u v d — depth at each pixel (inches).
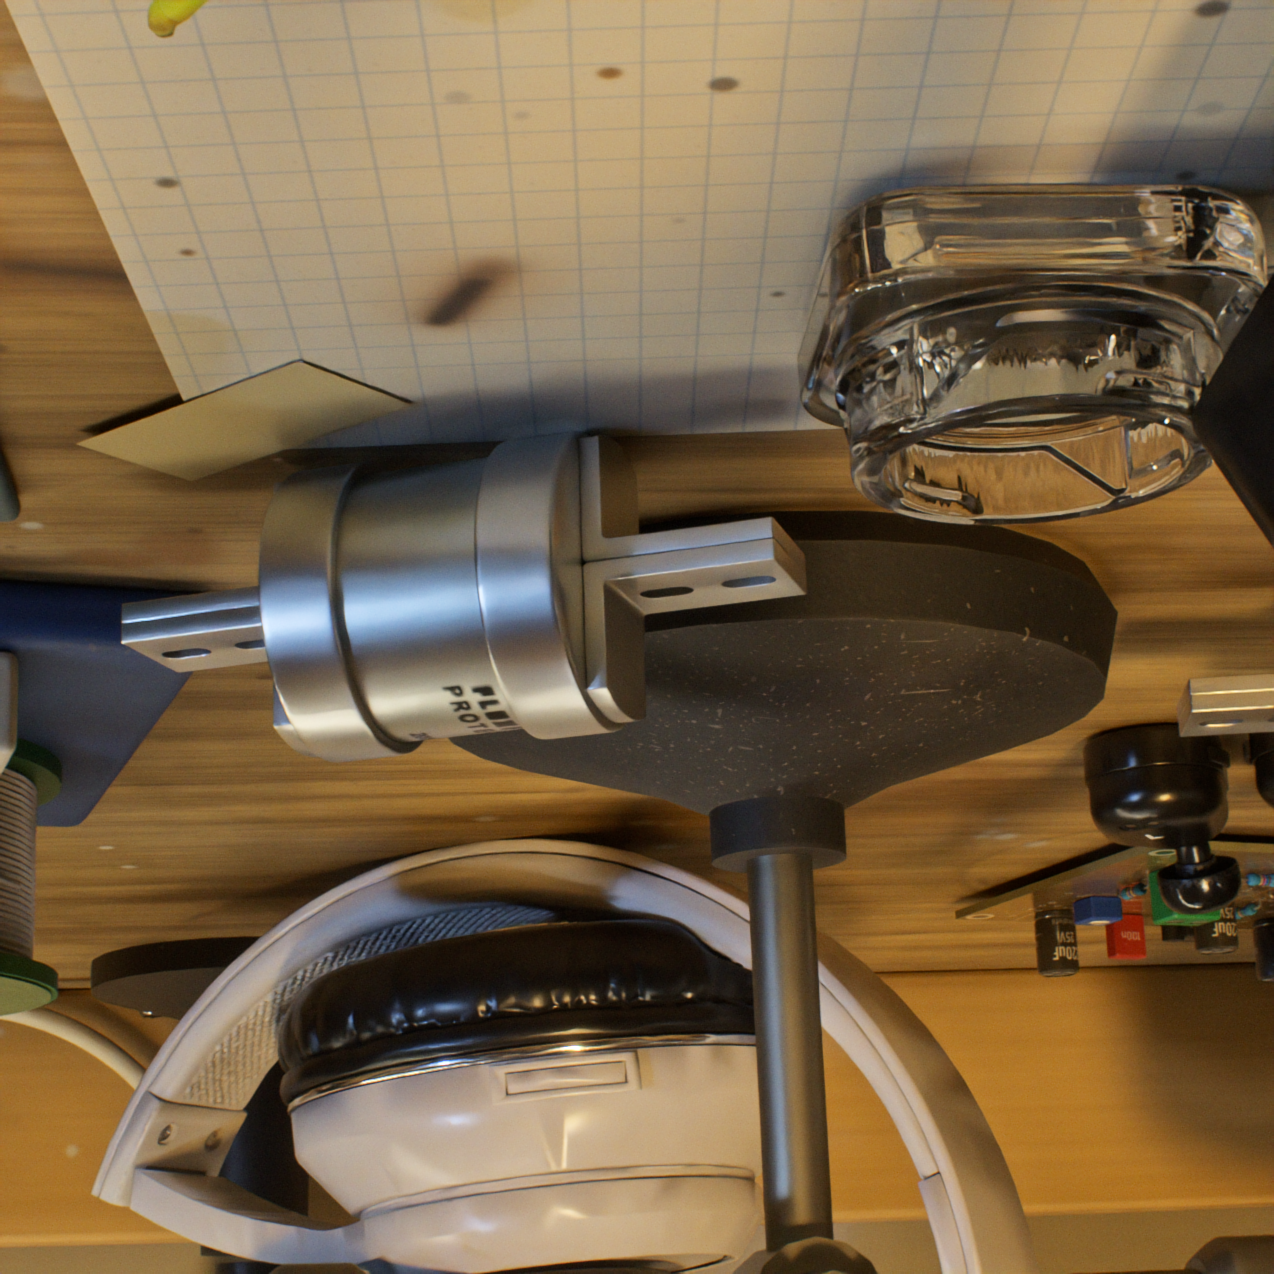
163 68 7.16
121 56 7.09
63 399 9.58
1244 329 7.70
